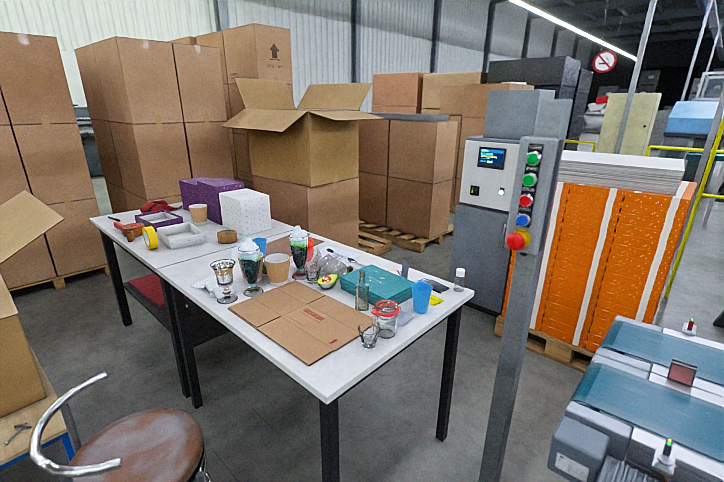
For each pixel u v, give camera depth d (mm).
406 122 3836
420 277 1624
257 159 3317
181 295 1720
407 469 1624
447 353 1600
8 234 1496
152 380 2123
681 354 1094
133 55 2772
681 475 778
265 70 3715
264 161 3258
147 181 3051
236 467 1625
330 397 973
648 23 4229
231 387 2078
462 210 2695
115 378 2136
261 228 2175
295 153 2973
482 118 4760
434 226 4039
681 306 2959
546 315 2311
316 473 1603
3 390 1412
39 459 870
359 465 1640
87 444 1104
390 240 3978
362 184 4475
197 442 1122
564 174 2059
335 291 1497
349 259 1785
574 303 2175
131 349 2385
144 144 2970
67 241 3083
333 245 1974
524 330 961
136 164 3036
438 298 1448
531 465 1648
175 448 1083
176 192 3240
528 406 1968
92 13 7848
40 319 2698
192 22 9274
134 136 2907
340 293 1482
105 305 2889
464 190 2656
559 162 830
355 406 1957
